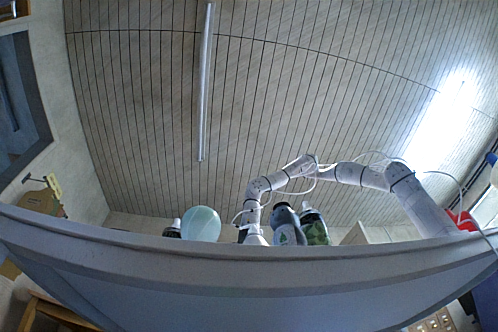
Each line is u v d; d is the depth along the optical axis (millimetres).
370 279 285
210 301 408
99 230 271
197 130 2058
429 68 1734
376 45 1639
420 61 1698
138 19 1460
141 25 1493
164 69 1735
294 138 2212
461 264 343
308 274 286
